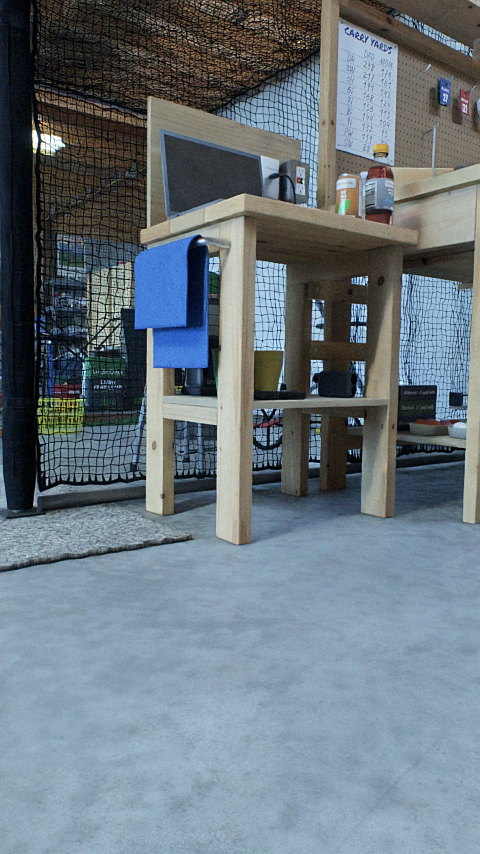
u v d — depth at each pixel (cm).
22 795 57.8
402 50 220.5
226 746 65.8
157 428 168.9
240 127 182.7
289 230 150.0
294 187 189.7
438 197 170.1
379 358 169.3
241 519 141.4
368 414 173.2
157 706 73.5
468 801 57.9
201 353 143.3
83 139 639.1
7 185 155.0
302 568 125.8
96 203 874.8
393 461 170.1
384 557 134.2
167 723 70.0
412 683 79.8
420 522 166.2
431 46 224.2
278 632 94.8
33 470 163.6
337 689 78.0
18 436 159.9
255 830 53.9
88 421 457.1
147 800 57.4
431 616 102.0
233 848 51.8
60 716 71.0
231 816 55.5
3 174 155.2
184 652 87.6
